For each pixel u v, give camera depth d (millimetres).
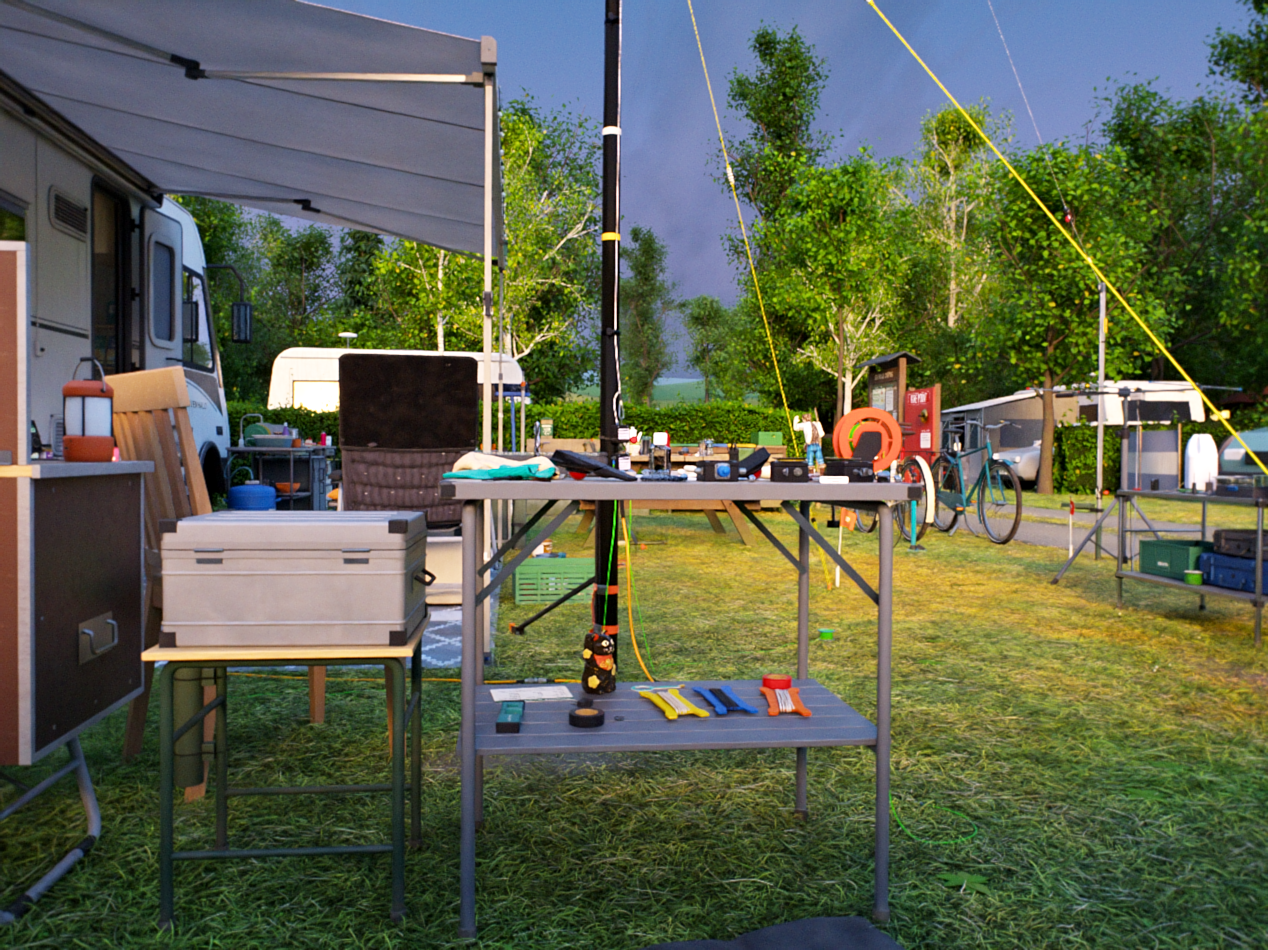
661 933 1588
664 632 4232
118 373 6687
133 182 6747
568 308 39897
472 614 1547
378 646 1610
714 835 2002
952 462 9475
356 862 1865
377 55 3736
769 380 38134
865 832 2033
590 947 1524
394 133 4676
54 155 5617
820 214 13106
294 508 9450
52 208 5568
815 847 1923
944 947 1552
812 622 4553
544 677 3385
